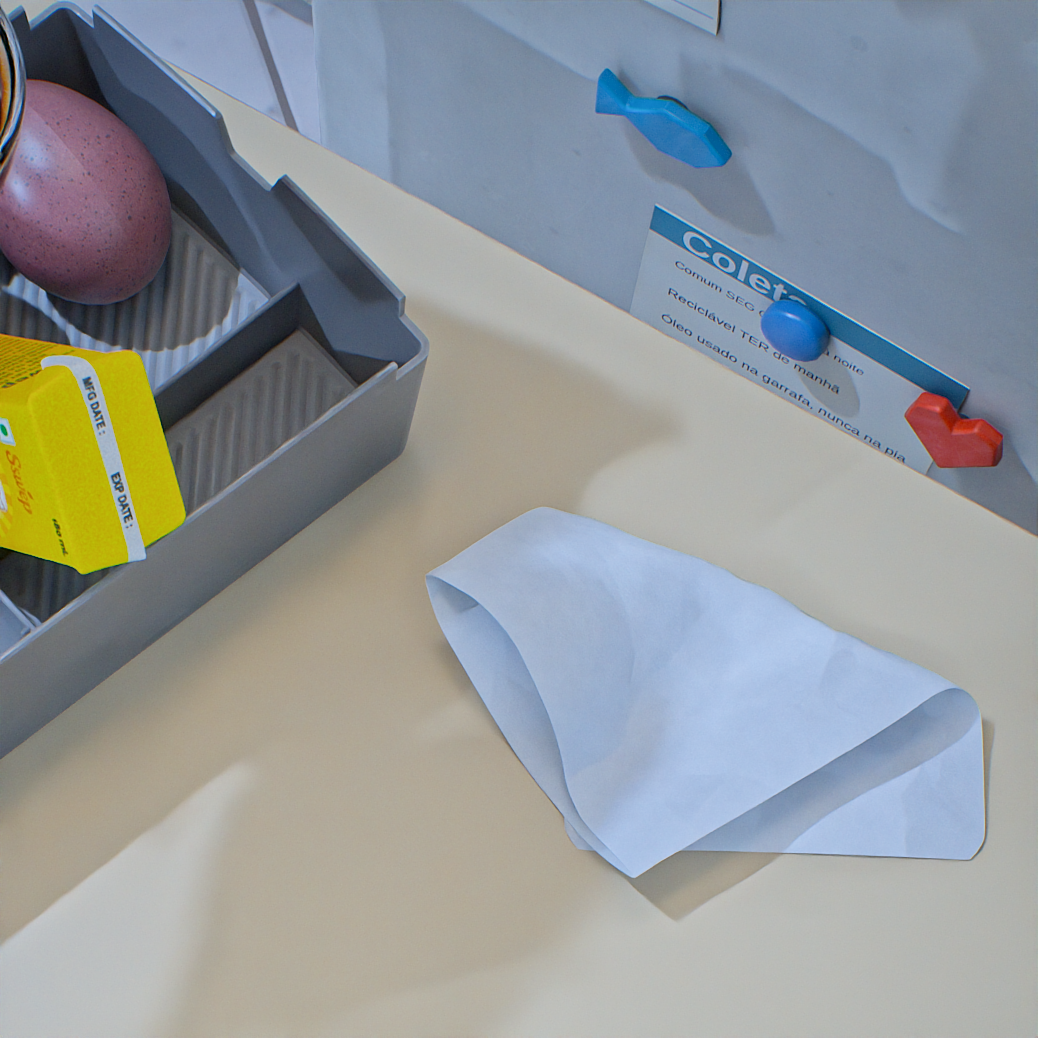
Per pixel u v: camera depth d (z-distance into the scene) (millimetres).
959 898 823
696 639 842
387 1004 812
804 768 814
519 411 882
